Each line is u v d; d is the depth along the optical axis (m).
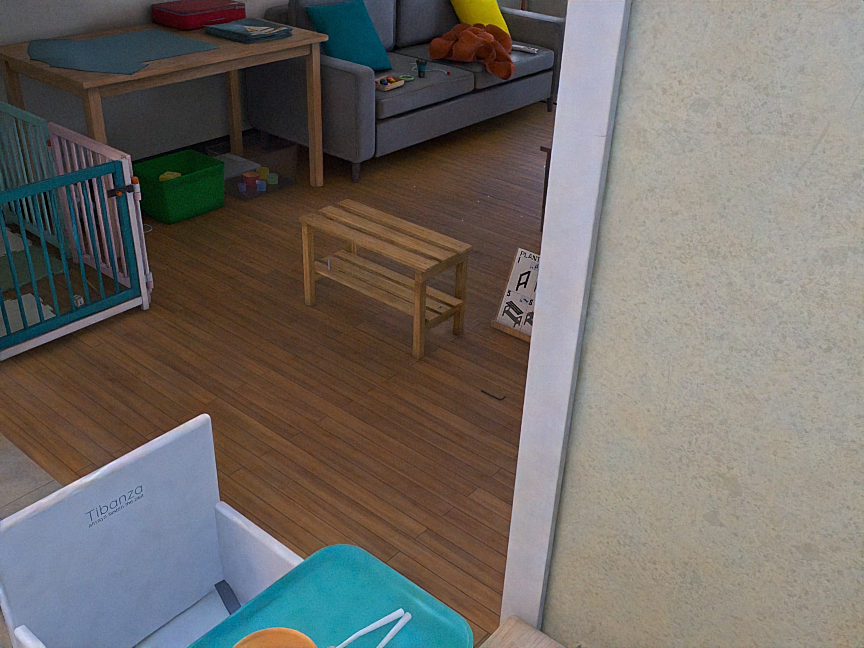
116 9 4.082
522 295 3.244
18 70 3.653
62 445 2.604
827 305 0.780
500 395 2.913
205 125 4.704
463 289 3.154
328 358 3.073
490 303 3.466
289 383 2.930
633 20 0.801
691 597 1.012
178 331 3.195
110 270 3.456
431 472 2.557
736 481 0.913
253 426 2.718
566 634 1.183
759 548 0.925
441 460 2.607
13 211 3.868
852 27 0.685
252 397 2.852
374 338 3.202
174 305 3.361
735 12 0.739
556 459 1.053
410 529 2.349
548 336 0.990
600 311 0.947
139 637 1.320
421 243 3.072
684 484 0.959
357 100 4.265
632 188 0.866
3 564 1.081
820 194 0.749
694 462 0.939
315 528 2.340
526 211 4.300
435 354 3.122
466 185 4.577
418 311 2.993
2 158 3.746
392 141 4.589
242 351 3.093
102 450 2.590
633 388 0.956
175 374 2.952
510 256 3.848
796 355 0.817
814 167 0.744
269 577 1.306
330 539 2.306
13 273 2.859
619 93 0.837
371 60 4.711
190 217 4.083
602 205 0.895
